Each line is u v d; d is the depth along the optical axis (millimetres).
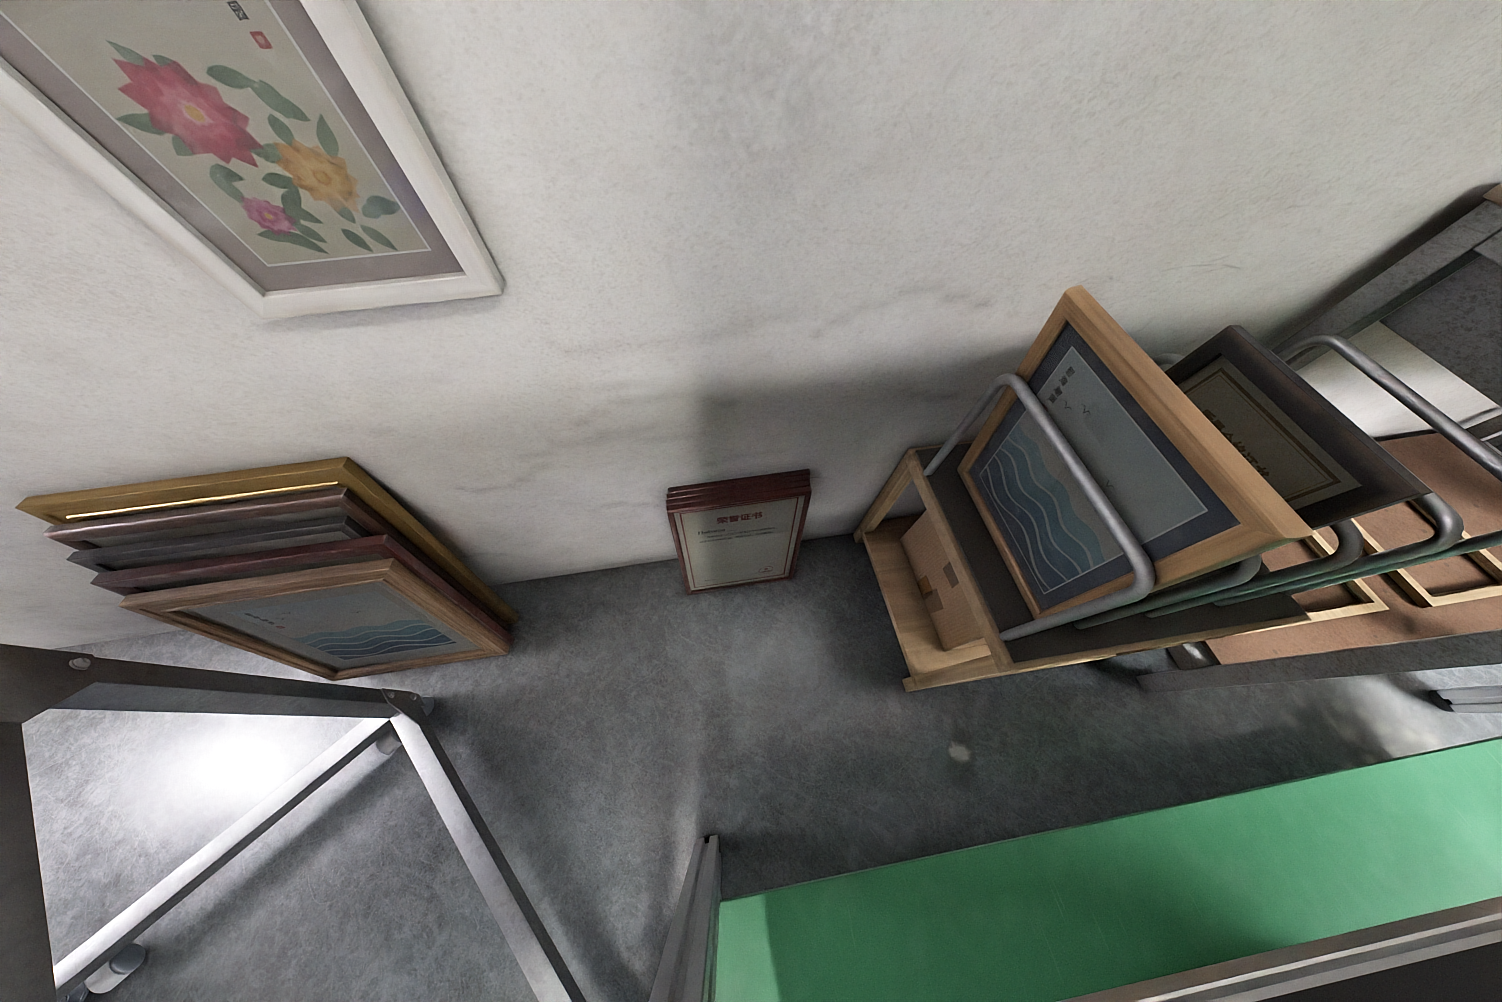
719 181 390
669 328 521
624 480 805
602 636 1093
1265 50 364
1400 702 986
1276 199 490
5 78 257
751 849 874
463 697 1027
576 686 1035
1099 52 349
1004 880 666
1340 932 630
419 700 970
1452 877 658
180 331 437
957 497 783
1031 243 493
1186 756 941
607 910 831
